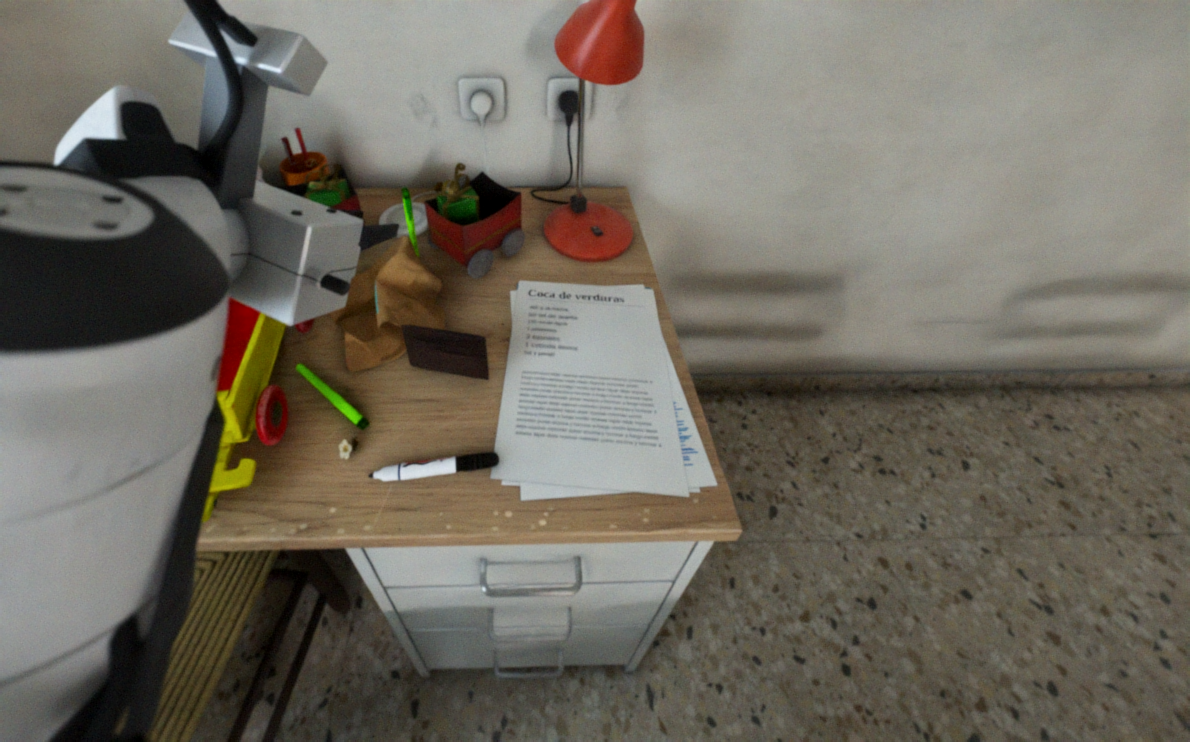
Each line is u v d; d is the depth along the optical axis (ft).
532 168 3.121
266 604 3.289
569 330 2.169
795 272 3.740
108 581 0.451
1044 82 2.834
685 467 1.682
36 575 0.401
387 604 2.109
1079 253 3.678
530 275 2.470
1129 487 3.956
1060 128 3.021
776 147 3.063
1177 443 4.263
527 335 2.144
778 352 4.348
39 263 0.385
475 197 2.368
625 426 1.800
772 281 3.795
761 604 3.310
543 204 2.988
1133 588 3.399
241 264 0.918
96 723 0.432
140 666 0.474
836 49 2.691
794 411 4.486
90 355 0.387
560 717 2.863
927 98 2.880
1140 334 4.295
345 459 1.687
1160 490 3.941
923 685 2.988
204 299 0.484
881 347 4.334
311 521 1.540
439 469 1.633
